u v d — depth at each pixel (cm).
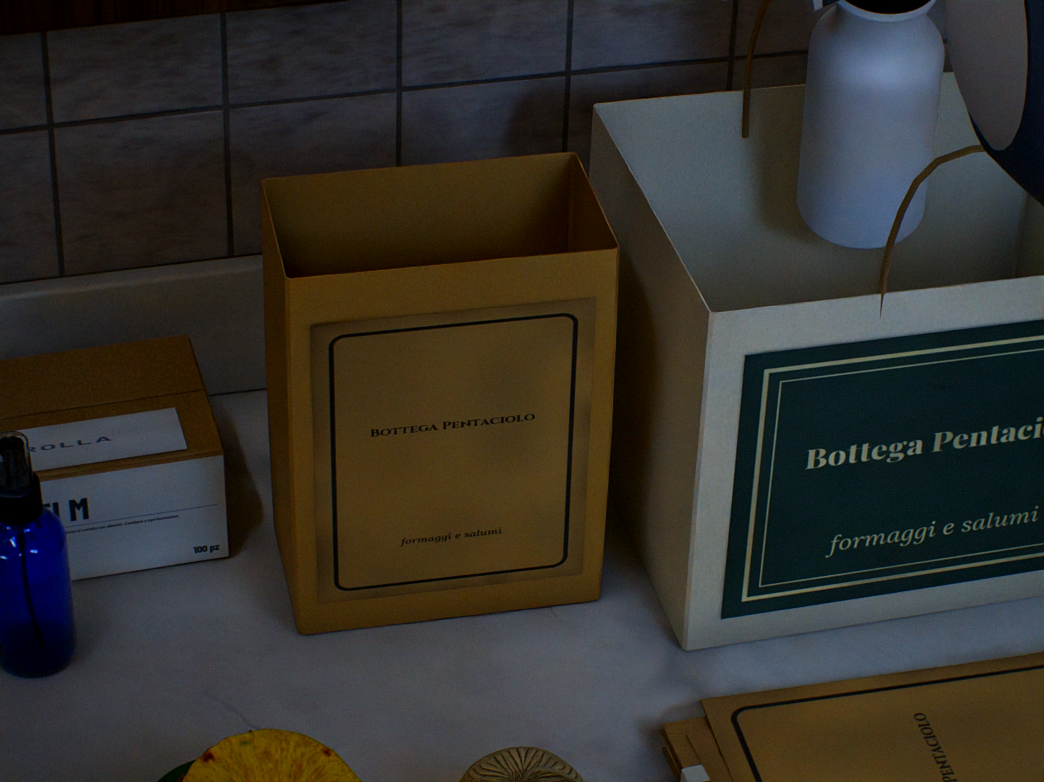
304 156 149.6
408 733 132.0
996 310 130.0
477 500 135.1
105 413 141.2
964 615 141.5
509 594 139.5
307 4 142.5
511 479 134.8
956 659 138.4
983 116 67.9
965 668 134.2
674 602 138.4
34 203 146.5
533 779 121.7
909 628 140.5
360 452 131.5
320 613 137.2
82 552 139.8
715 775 127.2
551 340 130.2
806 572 136.8
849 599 138.8
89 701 132.9
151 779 128.3
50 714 131.9
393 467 132.5
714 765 127.8
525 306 128.6
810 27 153.7
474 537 136.5
